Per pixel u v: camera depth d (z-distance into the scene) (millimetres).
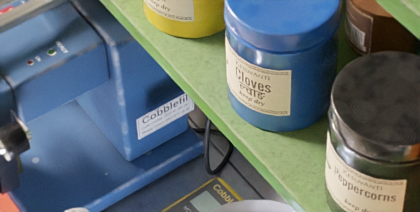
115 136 1543
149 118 1473
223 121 981
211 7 1015
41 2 1387
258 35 894
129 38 1406
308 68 920
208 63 1020
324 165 948
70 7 1438
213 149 1605
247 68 928
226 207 1445
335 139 858
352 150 842
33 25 1421
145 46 1050
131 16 1058
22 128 1353
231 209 1448
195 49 1030
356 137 829
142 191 1564
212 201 1508
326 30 902
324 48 916
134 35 1061
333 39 921
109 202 1535
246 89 947
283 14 902
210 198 1511
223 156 1598
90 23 1426
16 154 1355
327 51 922
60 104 1426
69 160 1562
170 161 1559
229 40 932
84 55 1397
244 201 1445
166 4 1014
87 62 1408
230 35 924
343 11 1054
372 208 875
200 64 1019
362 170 850
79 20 1424
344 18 1021
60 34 1410
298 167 948
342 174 870
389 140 823
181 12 1015
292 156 955
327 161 896
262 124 967
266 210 1452
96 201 1521
